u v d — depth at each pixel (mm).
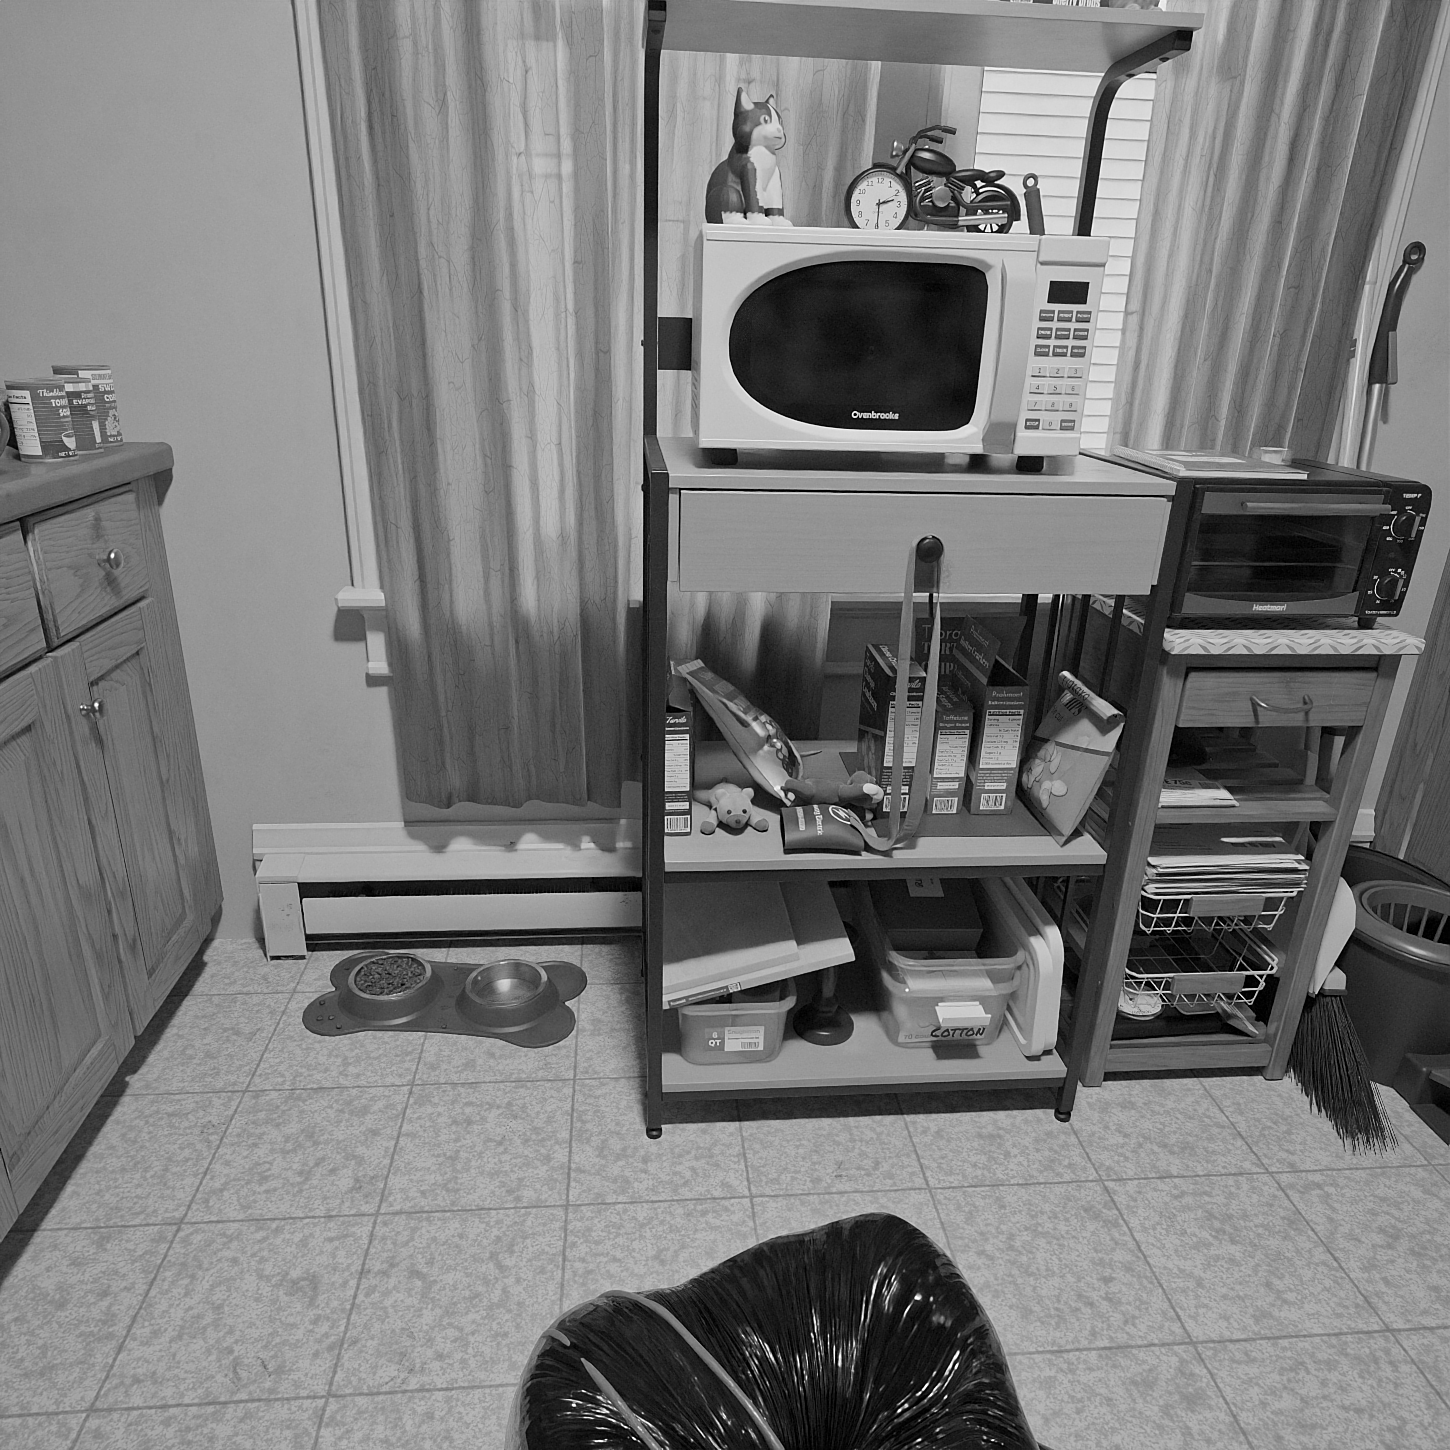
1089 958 1455
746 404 1179
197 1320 1214
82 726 1362
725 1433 751
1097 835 1674
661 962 1396
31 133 1461
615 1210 1381
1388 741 2011
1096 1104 1597
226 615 1731
